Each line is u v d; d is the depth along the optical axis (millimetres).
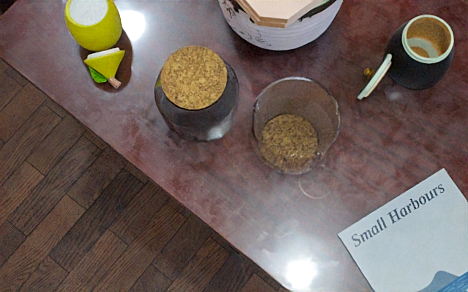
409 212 1020
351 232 1012
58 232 1665
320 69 1095
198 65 958
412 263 998
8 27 1117
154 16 1122
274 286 1626
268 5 875
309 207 1030
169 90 951
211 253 1649
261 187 1039
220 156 1053
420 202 1025
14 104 1760
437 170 1046
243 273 1635
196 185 1040
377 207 1030
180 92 951
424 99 1079
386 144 1058
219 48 1106
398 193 1036
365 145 1058
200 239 1659
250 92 1084
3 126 1743
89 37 1032
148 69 1095
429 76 1030
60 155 1721
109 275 1634
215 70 956
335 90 1084
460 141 1059
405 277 993
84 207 1682
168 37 1112
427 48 1096
